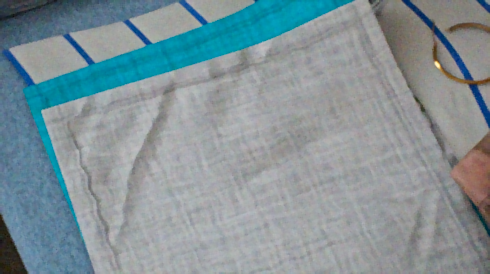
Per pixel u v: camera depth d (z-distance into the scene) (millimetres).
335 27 620
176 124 602
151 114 605
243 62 621
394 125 597
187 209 575
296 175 584
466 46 627
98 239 568
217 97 610
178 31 637
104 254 563
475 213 569
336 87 611
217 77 617
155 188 582
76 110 608
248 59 622
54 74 625
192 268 558
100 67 623
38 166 596
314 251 561
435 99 609
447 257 557
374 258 558
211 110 606
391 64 614
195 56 625
